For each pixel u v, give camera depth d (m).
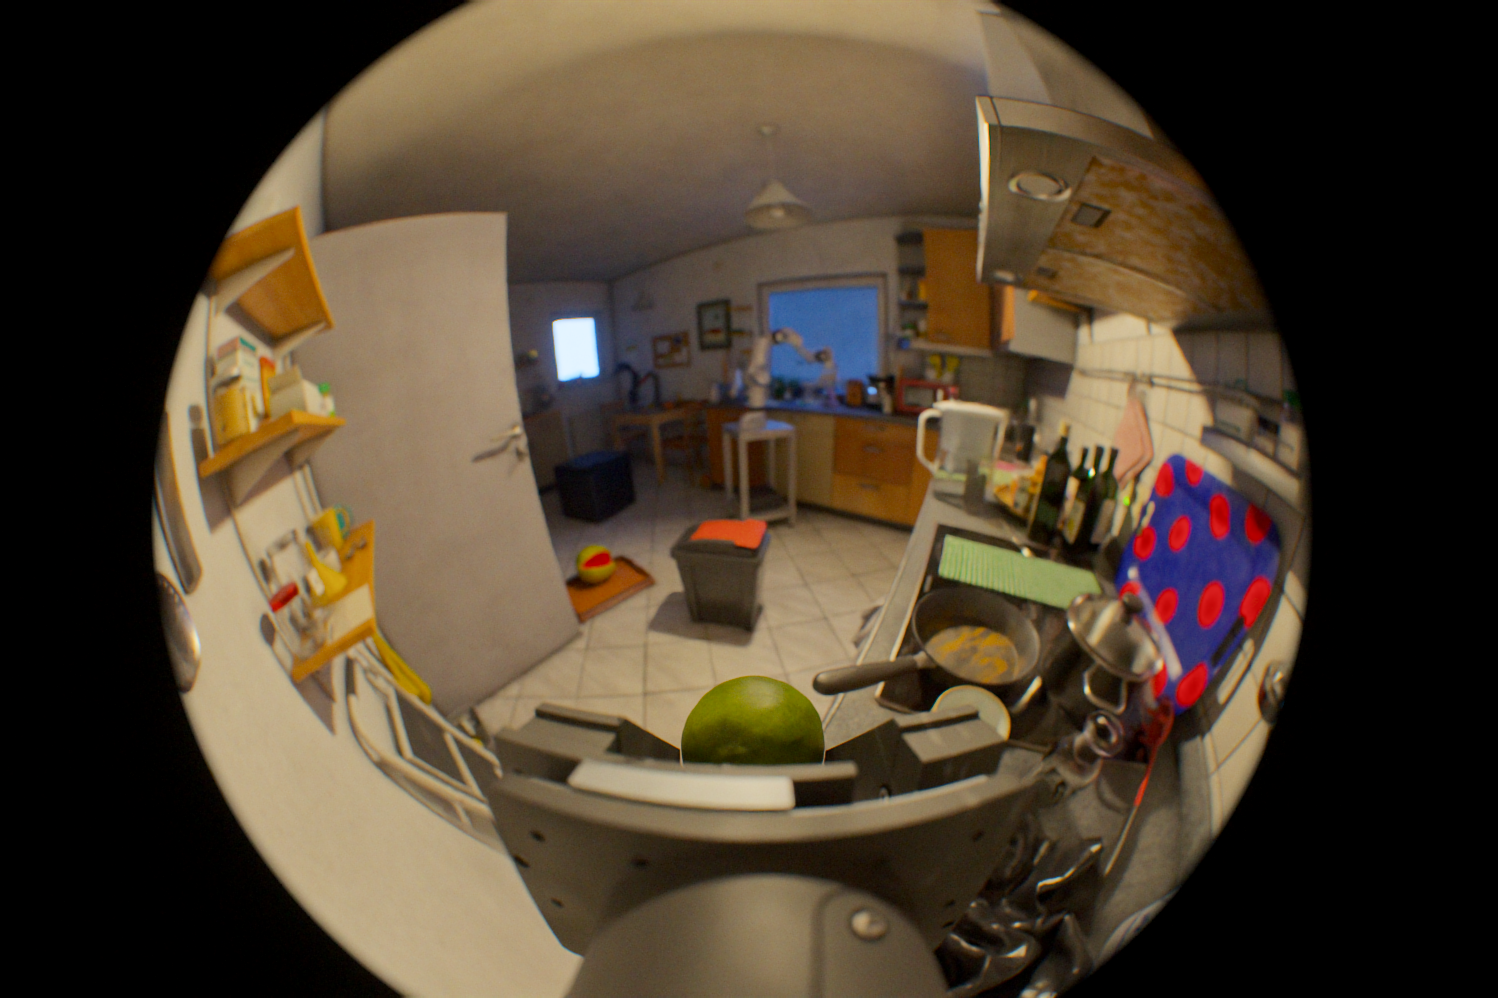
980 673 0.372
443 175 0.738
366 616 0.335
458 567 1.092
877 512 2.514
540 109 0.593
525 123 0.649
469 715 1.136
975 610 0.470
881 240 2.088
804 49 0.420
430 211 0.980
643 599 1.957
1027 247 0.273
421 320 0.754
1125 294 0.248
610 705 1.290
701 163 1.348
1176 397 0.275
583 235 2.187
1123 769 0.162
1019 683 0.343
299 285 0.189
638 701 1.317
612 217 1.958
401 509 0.868
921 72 0.401
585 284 3.637
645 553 2.427
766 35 0.360
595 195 1.548
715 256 2.967
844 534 2.529
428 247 0.655
